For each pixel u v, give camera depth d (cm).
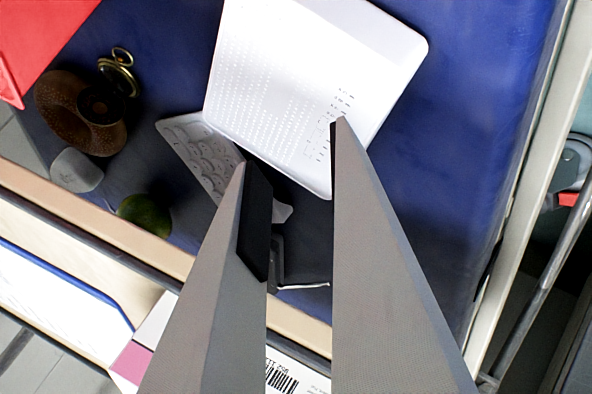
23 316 85.3
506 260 76.3
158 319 46.0
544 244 199.6
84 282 57.2
